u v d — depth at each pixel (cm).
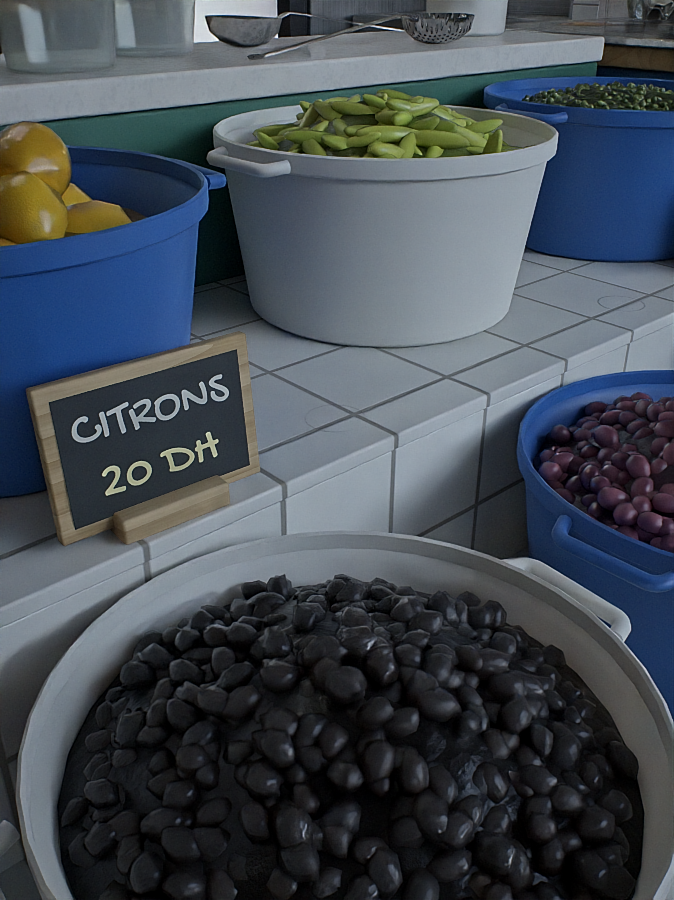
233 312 82.9
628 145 89.3
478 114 87.8
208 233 88.6
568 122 89.7
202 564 52.1
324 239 70.2
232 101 85.7
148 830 36.7
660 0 153.1
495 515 75.1
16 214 50.6
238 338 51.8
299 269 72.9
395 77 97.7
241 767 37.7
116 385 47.7
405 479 64.5
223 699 39.9
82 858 37.4
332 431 62.0
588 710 44.3
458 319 75.1
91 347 50.9
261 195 71.5
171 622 51.1
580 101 96.2
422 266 70.8
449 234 69.7
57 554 49.0
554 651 48.4
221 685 41.2
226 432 53.1
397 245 69.4
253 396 67.0
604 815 37.7
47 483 47.3
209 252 89.5
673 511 57.7
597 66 126.9
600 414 73.0
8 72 79.0
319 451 59.5
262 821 35.4
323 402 66.1
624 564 52.7
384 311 72.8
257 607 48.6
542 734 39.9
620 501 58.8
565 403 73.7
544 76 114.6
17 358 48.6
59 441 46.5
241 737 39.2
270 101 87.9
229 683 41.1
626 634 47.5
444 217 68.7
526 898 34.8
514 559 52.9
